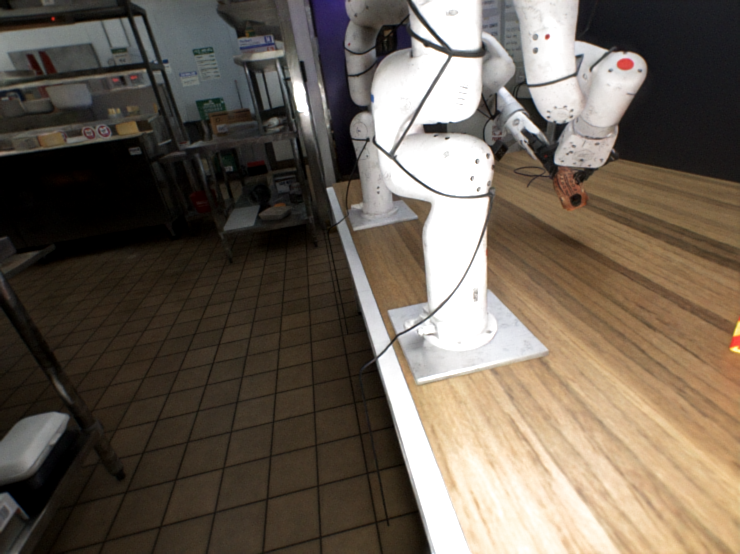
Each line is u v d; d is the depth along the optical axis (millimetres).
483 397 535
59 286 3057
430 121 519
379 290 845
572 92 633
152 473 1359
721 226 903
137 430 1553
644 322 633
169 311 2433
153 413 1628
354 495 1187
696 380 514
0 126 3716
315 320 2111
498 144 1033
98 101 4048
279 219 3042
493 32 3026
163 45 5546
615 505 388
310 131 3077
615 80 645
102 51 5457
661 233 911
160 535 1159
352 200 1527
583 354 585
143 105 4130
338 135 3152
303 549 1068
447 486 428
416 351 625
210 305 2432
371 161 1185
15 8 3320
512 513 394
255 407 1579
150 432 1534
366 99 1116
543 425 482
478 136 3343
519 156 1827
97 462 1437
